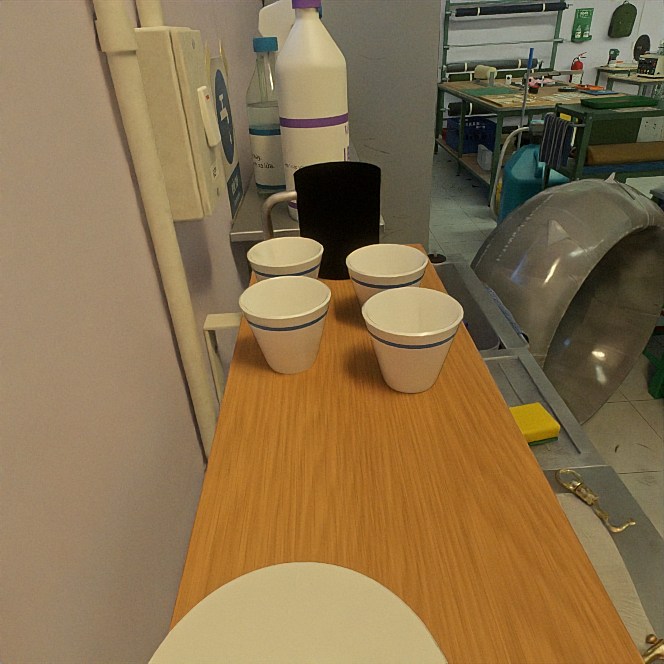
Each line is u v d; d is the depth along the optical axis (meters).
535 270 1.493
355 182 0.424
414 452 0.276
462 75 7.220
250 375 0.347
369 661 0.103
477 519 0.237
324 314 0.327
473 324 1.316
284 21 0.689
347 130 0.581
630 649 0.185
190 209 0.354
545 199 1.600
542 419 0.857
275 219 0.636
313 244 0.416
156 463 0.311
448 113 7.564
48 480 0.193
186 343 0.353
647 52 5.999
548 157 2.827
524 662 0.183
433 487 0.255
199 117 0.340
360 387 0.329
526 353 1.083
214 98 0.566
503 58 7.437
